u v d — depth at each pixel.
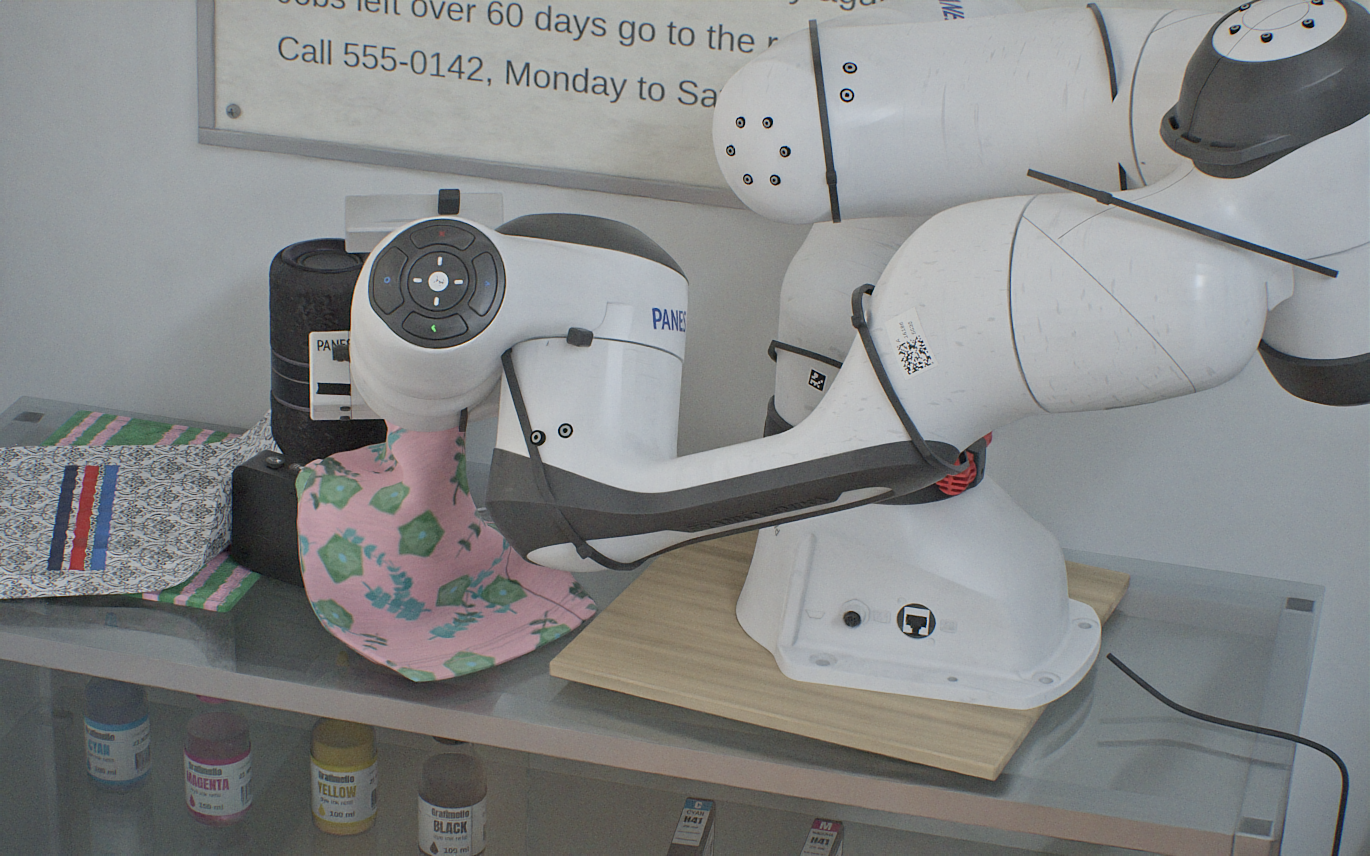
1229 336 1.520
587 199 2.107
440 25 2.079
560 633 1.950
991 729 1.842
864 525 1.875
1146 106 1.666
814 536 1.878
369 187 2.146
